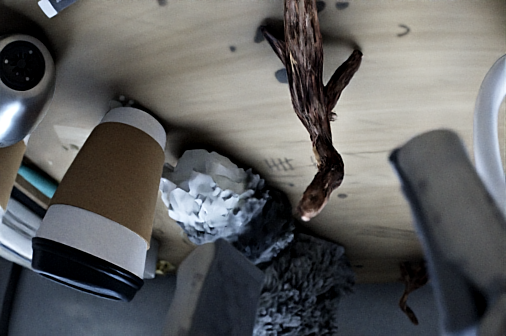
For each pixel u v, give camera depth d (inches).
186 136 8.14
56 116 8.09
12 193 11.56
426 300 16.14
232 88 6.51
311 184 3.87
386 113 6.36
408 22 4.44
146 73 6.40
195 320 2.11
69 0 4.46
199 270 2.50
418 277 13.05
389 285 17.56
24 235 11.87
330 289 13.16
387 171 8.11
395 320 16.23
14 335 24.21
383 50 5.06
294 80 4.51
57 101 7.49
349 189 9.15
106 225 5.53
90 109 7.65
